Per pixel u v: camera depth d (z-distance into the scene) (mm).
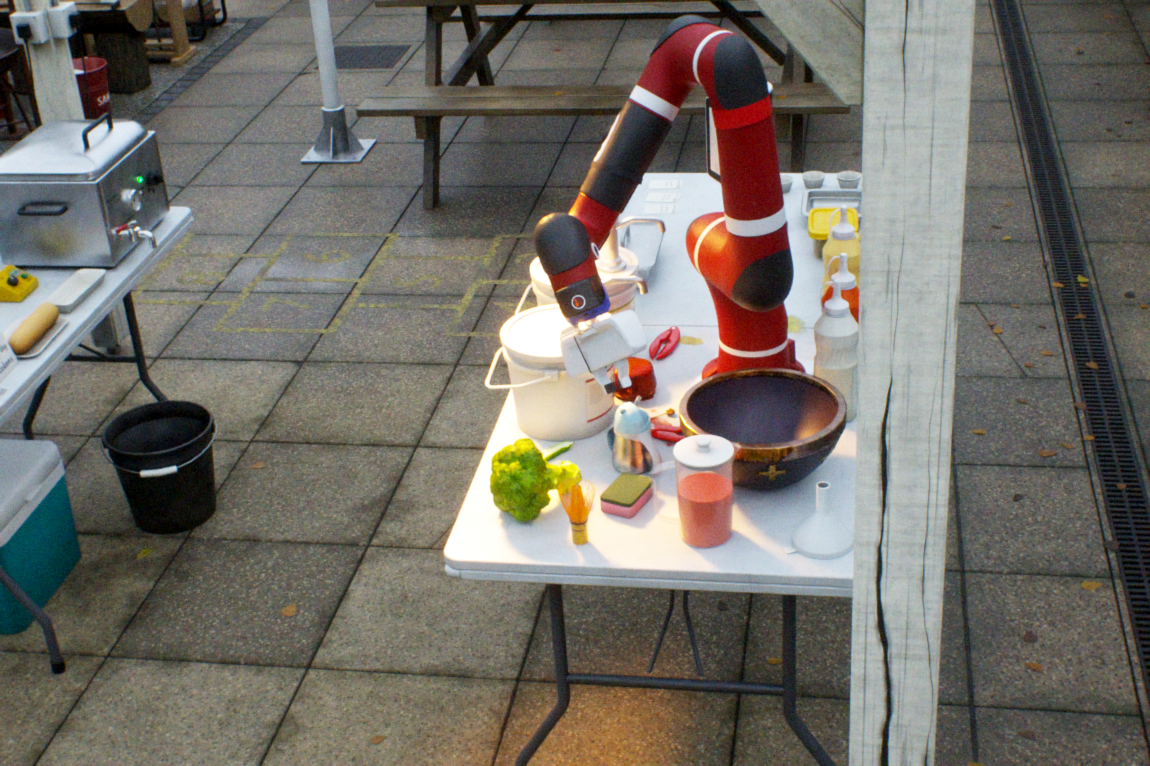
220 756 3461
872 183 1501
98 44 7663
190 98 7616
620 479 2890
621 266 3307
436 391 4865
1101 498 4126
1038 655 3586
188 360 5159
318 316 5388
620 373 2721
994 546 3968
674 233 3945
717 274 2921
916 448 1627
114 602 3993
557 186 6309
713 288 3105
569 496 2911
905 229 1517
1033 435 4421
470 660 3699
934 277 1536
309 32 8506
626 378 2732
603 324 2689
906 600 1716
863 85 1487
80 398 4972
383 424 4706
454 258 5744
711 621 3771
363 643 3781
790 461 2757
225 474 4510
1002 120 6649
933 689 1766
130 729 3559
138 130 4074
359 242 5931
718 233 2943
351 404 4827
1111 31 7635
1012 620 3703
